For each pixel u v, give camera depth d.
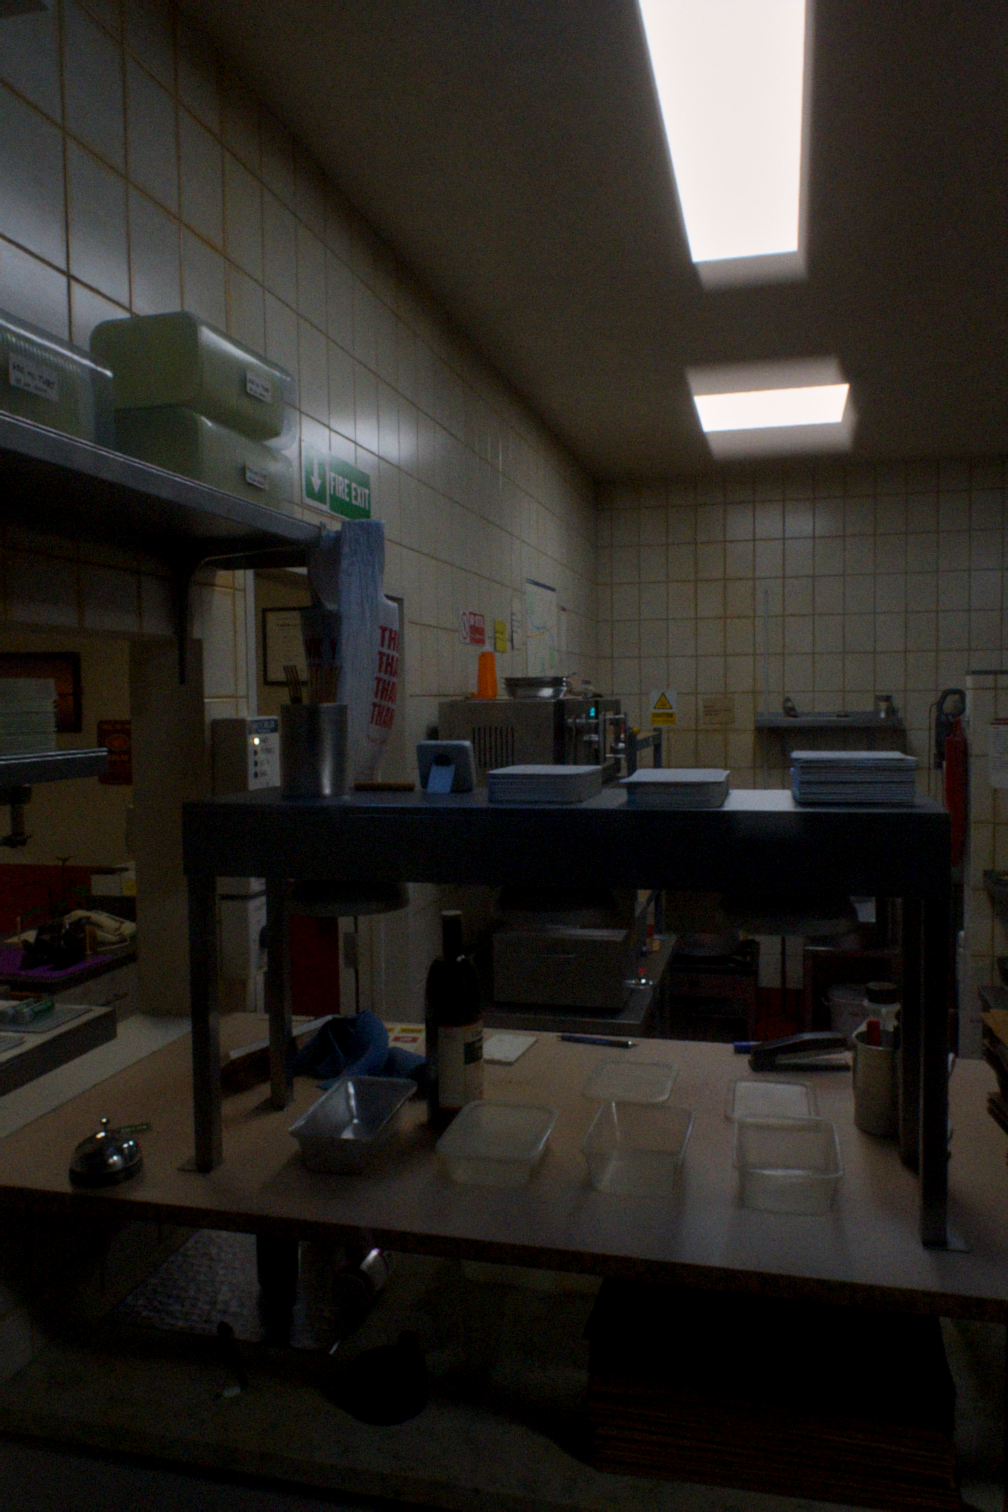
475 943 3.600
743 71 1.961
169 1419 1.337
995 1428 1.301
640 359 3.789
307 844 1.246
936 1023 1.096
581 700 3.203
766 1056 1.630
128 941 3.703
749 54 1.909
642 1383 1.221
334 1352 1.469
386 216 2.638
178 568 1.813
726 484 5.761
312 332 2.351
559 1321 1.535
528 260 2.916
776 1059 1.643
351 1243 1.172
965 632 5.513
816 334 3.548
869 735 5.634
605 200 2.568
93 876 4.078
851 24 1.903
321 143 2.288
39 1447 1.382
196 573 1.816
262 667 4.674
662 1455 1.223
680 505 5.827
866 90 2.113
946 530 5.508
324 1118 1.381
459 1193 1.240
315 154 2.334
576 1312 1.557
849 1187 1.243
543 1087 1.573
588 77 2.056
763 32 1.846
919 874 1.085
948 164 2.414
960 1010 4.015
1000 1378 1.396
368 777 1.671
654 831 1.148
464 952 3.475
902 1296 1.033
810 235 2.779
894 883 1.091
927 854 1.082
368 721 1.608
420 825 1.211
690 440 5.008
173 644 1.920
